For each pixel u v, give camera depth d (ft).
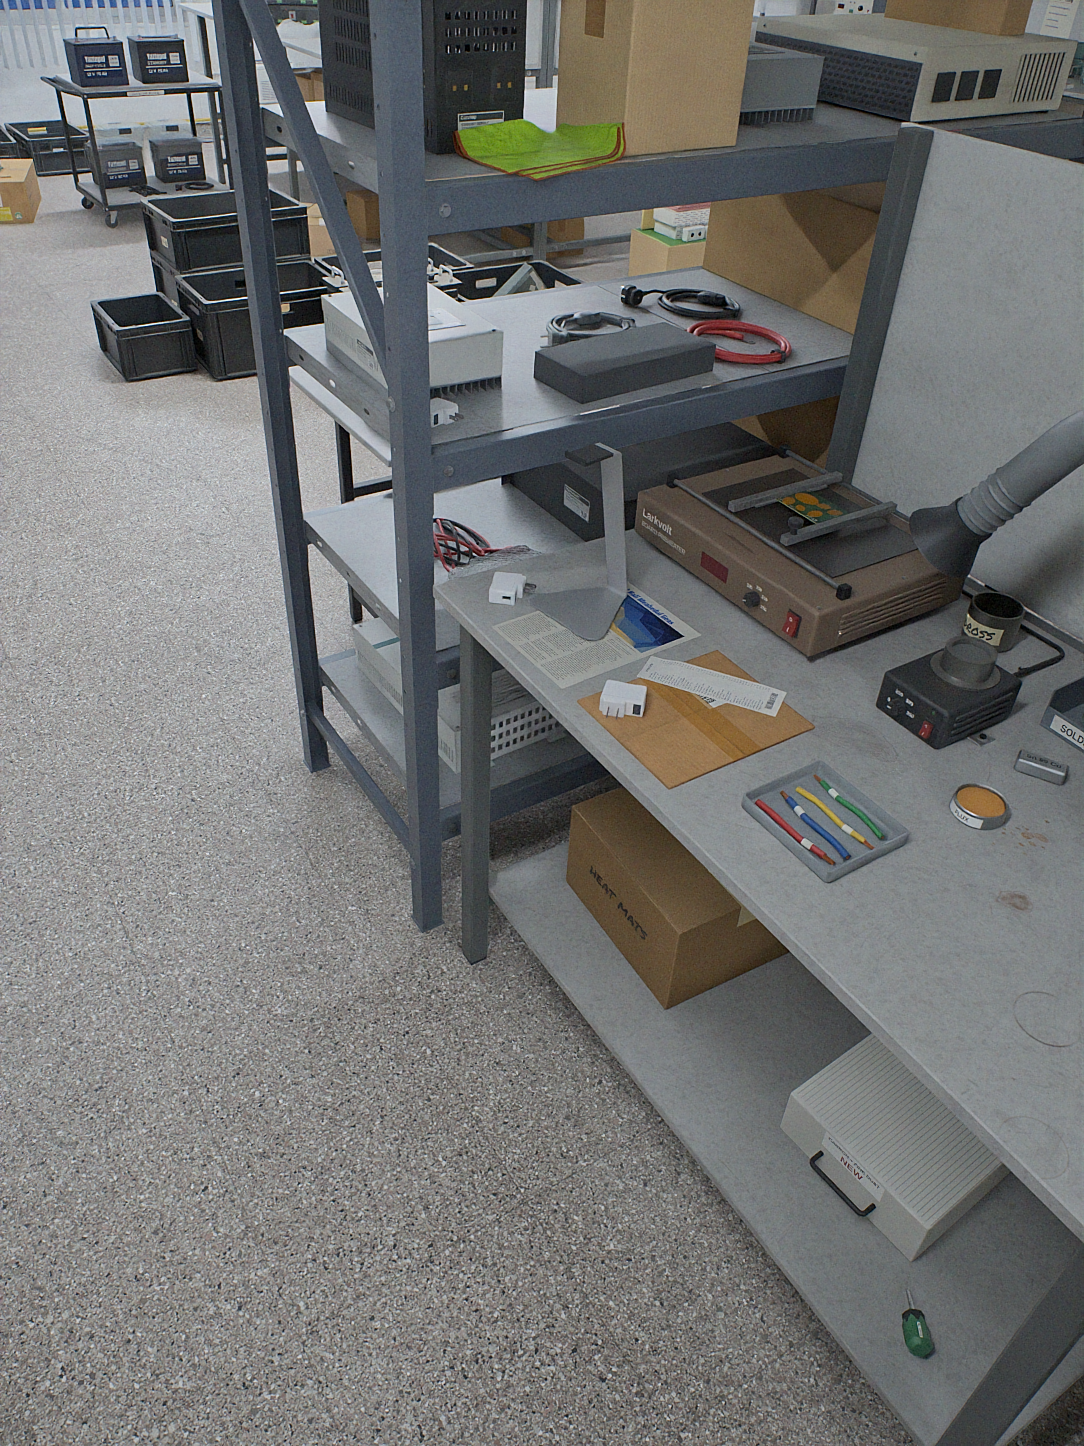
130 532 11.432
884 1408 5.177
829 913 3.866
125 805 8.194
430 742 6.399
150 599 10.437
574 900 6.756
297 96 5.242
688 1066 5.853
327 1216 5.792
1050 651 5.256
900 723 4.729
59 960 7.038
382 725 7.565
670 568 5.728
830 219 6.864
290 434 6.977
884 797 4.368
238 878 7.663
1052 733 4.746
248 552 11.210
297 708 9.208
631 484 6.981
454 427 5.595
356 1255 5.637
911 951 3.745
